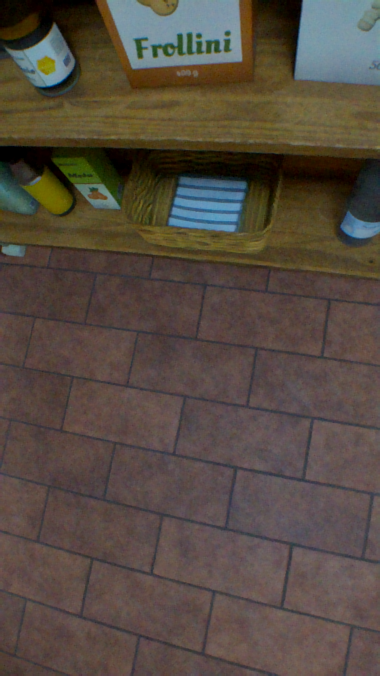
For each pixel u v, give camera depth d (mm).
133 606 845
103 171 766
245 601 806
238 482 849
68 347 976
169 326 936
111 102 452
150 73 423
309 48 369
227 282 928
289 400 858
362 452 812
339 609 771
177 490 870
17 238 916
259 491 838
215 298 926
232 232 684
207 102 428
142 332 949
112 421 924
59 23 489
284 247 793
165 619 829
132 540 870
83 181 766
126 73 426
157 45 385
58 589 882
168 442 892
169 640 820
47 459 938
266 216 804
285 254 790
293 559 802
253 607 801
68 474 922
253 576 811
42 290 1017
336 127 395
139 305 959
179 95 436
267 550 815
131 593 851
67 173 741
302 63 389
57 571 889
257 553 817
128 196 737
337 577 781
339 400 838
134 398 923
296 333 879
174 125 430
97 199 841
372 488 797
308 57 380
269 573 806
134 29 369
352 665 749
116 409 927
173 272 957
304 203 800
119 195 859
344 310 867
